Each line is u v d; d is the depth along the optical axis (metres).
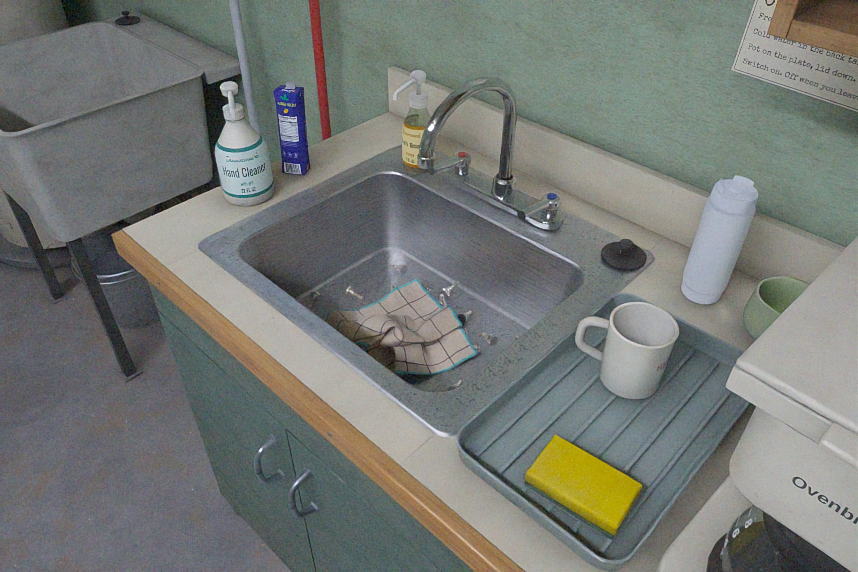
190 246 1.102
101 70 2.142
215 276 1.043
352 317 1.198
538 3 1.115
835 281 0.504
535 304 1.170
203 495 1.772
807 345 0.452
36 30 2.117
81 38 2.062
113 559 1.636
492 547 0.704
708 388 0.867
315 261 1.257
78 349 2.178
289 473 1.156
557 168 1.224
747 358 0.442
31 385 2.059
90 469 1.831
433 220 1.269
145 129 1.747
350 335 1.151
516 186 1.251
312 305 1.239
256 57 1.802
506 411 0.836
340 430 0.819
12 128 2.023
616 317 0.841
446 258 1.288
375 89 1.515
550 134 1.200
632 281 1.041
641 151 1.109
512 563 0.691
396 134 1.404
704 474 0.775
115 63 2.149
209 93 2.089
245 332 0.948
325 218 1.232
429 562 0.893
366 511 0.971
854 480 0.419
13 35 2.067
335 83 1.610
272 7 1.645
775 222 0.992
